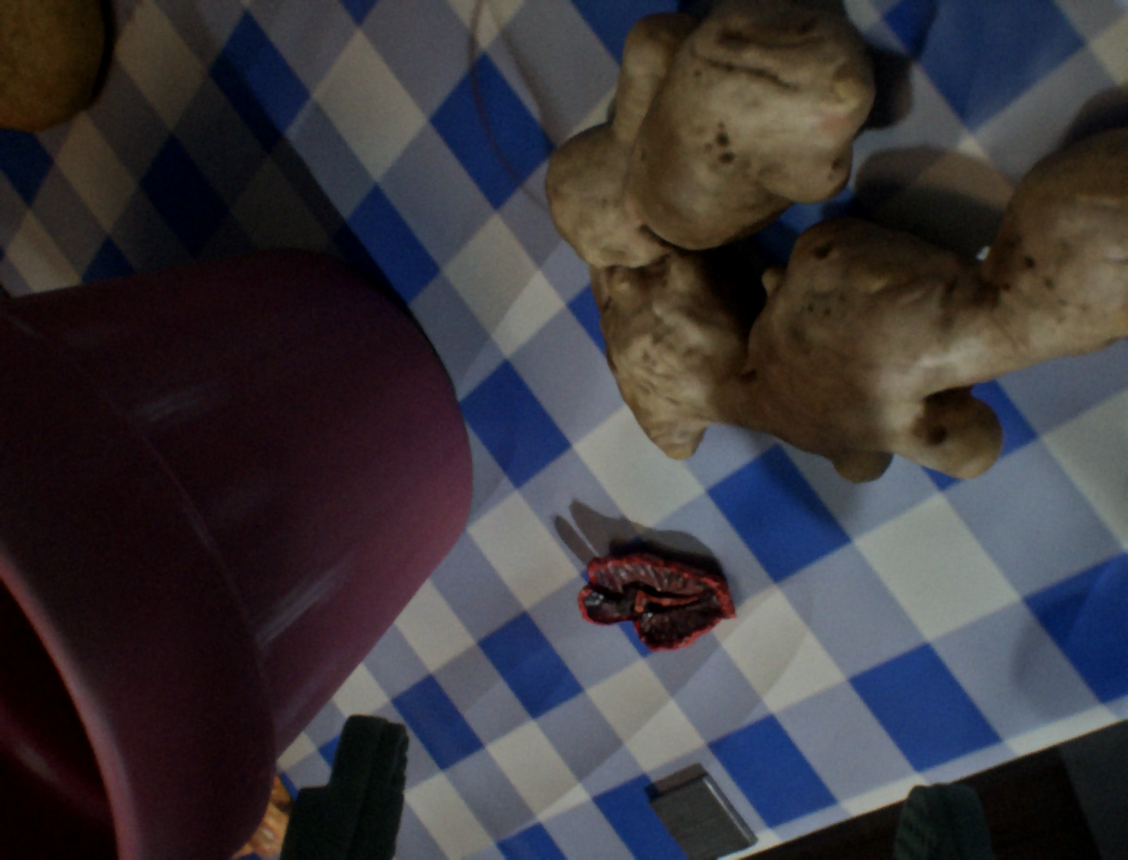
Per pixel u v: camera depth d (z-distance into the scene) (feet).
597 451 1.139
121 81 1.297
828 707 1.107
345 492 1.068
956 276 0.819
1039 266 0.769
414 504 1.141
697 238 0.880
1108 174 0.745
